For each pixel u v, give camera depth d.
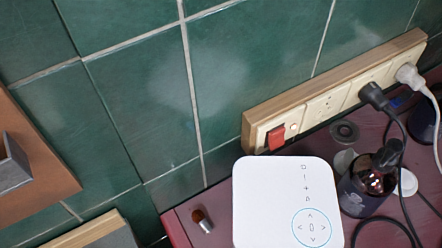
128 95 0.375
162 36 0.339
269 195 0.499
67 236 0.517
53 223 0.493
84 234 0.527
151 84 0.380
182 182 0.596
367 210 0.584
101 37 0.305
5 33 0.261
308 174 0.516
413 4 0.549
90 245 0.558
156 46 0.344
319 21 0.453
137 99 0.386
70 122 0.367
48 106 0.337
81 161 0.423
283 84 0.526
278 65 0.480
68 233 0.519
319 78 0.555
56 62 0.305
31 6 0.258
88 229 0.523
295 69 0.511
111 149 0.436
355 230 0.614
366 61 0.572
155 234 0.719
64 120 0.361
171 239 0.623
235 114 0.519
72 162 0.416
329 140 0.721
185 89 0.416
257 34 0.409
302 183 0.508
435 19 0.637
